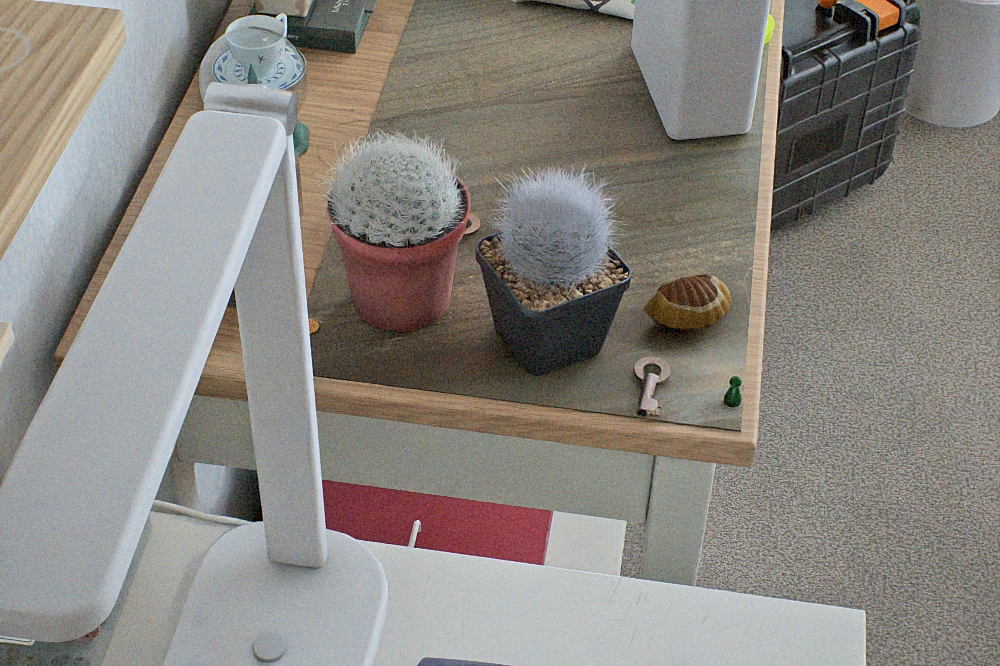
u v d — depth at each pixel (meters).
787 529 2.084
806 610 1.058
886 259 2.462
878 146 2.486
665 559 1.294
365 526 1.699
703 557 2.049
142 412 0.648
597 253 1.154
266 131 0.778
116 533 0.605
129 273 0.706
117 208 1.358
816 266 2.448
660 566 1.301
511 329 1.191
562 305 1.142
